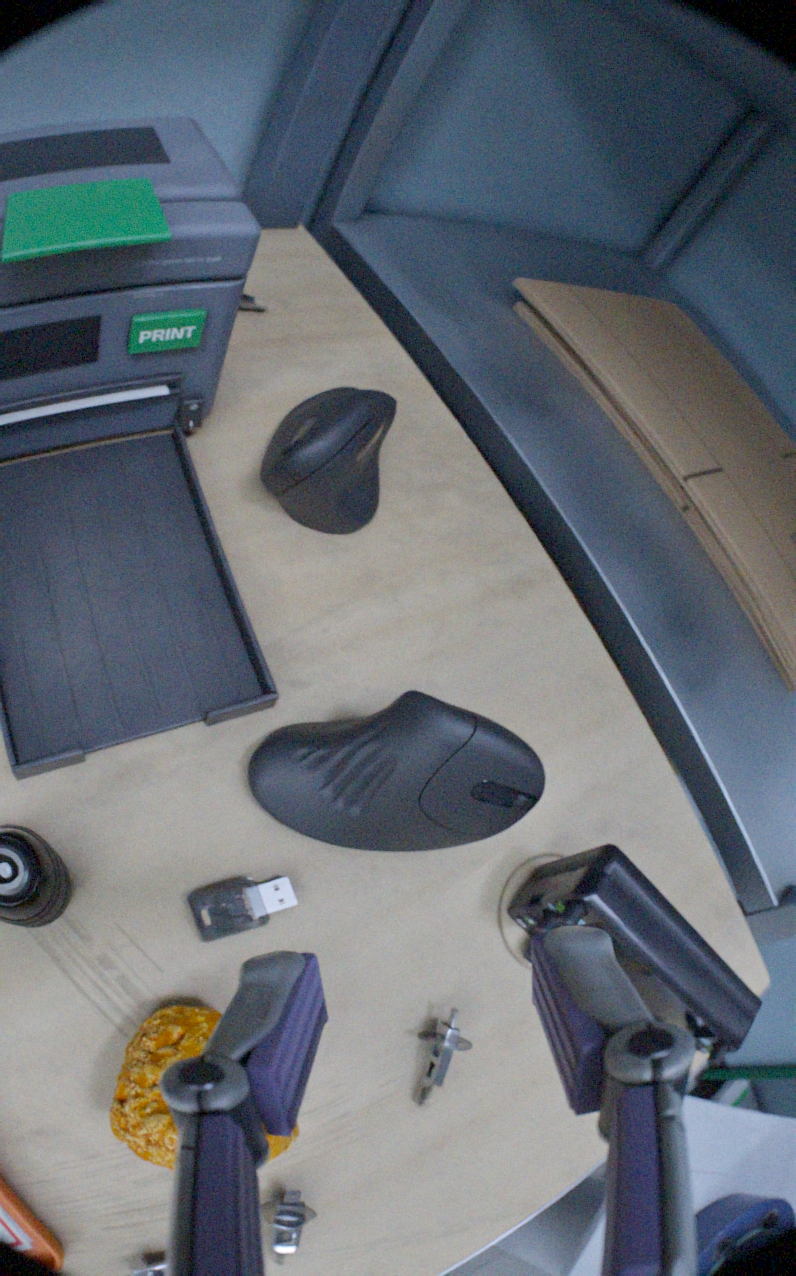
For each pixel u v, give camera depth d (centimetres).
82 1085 18.8
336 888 26.6
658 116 52.2
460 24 35.2
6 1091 17.2
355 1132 21.6
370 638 32.8
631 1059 6.2
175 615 29.1
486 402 45.2
